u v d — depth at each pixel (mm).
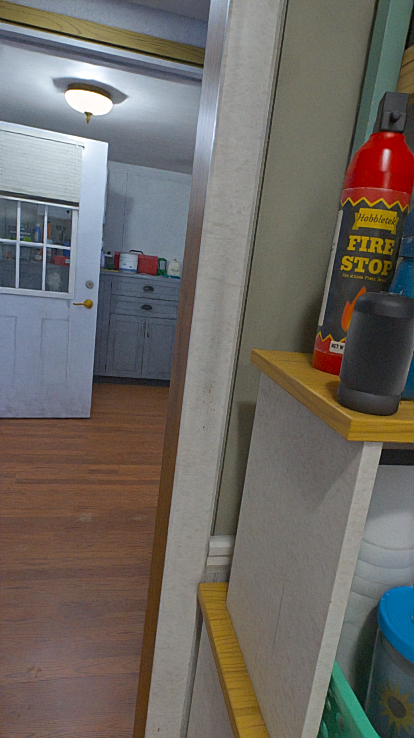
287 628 448
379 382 334
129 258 4249
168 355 4534
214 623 613
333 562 372
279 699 454
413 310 327
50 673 1410
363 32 568
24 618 1602
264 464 538
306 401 402
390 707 391
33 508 2263
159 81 2215
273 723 464
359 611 454
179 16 1586
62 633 1560
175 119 2792
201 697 685
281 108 570
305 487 430
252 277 616
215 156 558
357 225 435
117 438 3232
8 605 1649
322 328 473
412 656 365
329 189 609
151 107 2622
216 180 564
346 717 375
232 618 615
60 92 2563
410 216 394
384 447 435
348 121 591
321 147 593
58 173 3003
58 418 3461
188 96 2369
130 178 4506
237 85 540
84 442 3097
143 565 1951
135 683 1413
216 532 706
